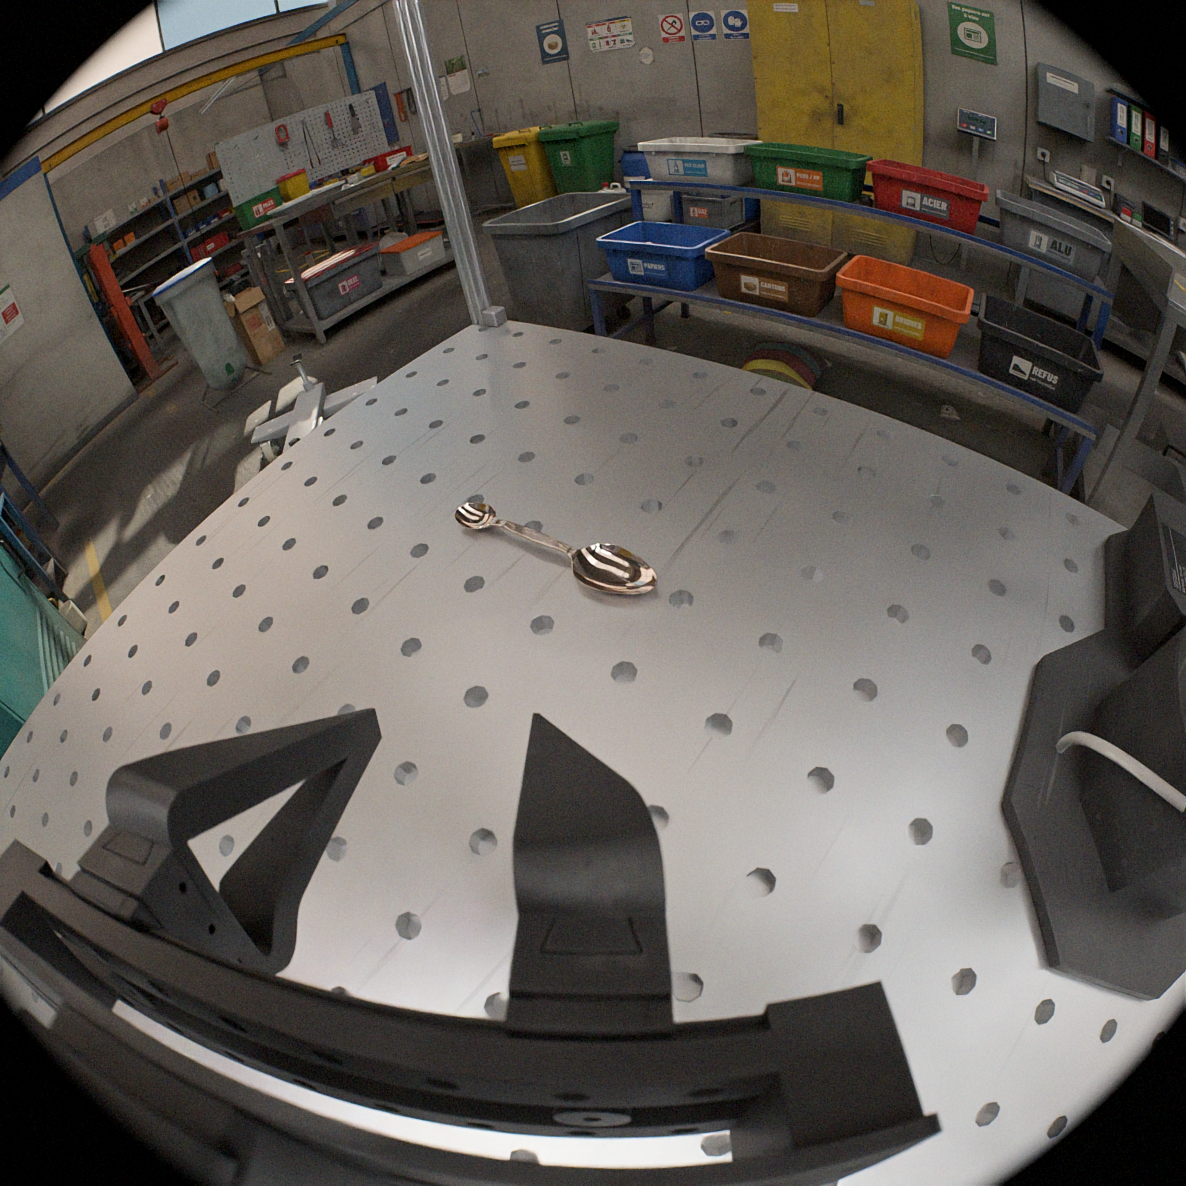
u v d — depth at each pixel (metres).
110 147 3.294
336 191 2.451
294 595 0.322
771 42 1.955
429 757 0.241
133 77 2.822
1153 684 0.138
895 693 0.229
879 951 0.158
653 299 2.586
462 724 0.251
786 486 0.326
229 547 0.367
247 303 2.662
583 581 0.290
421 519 0.350
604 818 0.072
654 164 1.626
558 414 0.407
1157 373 0.732
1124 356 2.042
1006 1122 0.084
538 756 0.102
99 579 1.824
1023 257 1.051
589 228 1.886
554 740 0.113
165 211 4.664
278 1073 0.051
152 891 0.055
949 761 0.202
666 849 0.202
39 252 1.971
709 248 1.484
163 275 5.191
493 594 0.300
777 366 1.724
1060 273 0.994
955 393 1.814
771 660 0.251
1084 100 1.101
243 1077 0.133
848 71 1.866
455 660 0.275
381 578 0.320
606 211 1.875
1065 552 0.261
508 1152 0.121
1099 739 0.143
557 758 0.100
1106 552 0.251
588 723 0.244
